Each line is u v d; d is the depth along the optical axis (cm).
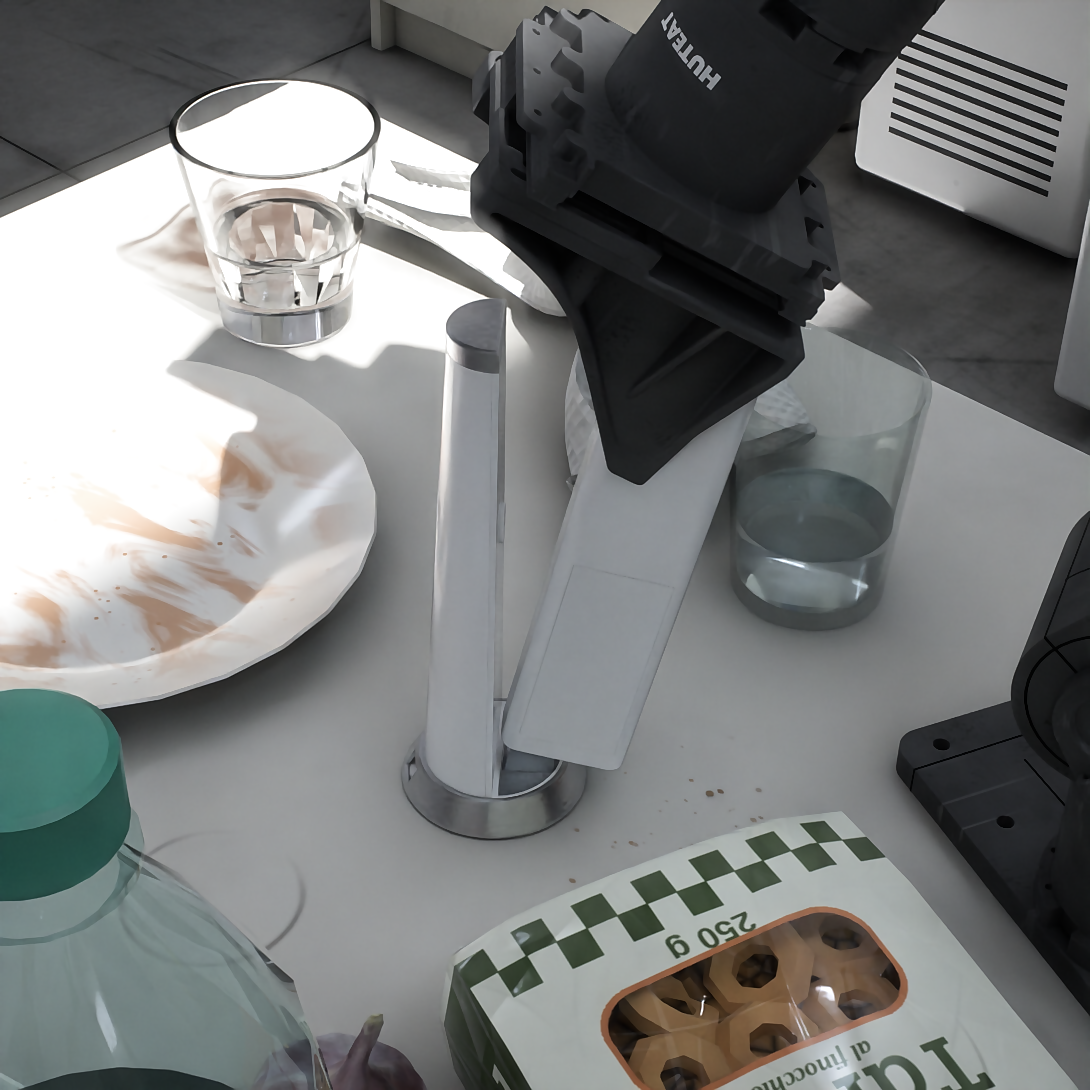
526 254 58.5
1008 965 70.7
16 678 78.3
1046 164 241.2
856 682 81.0
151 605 82.8
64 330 98.0
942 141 249.4
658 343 62.7
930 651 82.5
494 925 71.5
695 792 76.4
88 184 108.1
